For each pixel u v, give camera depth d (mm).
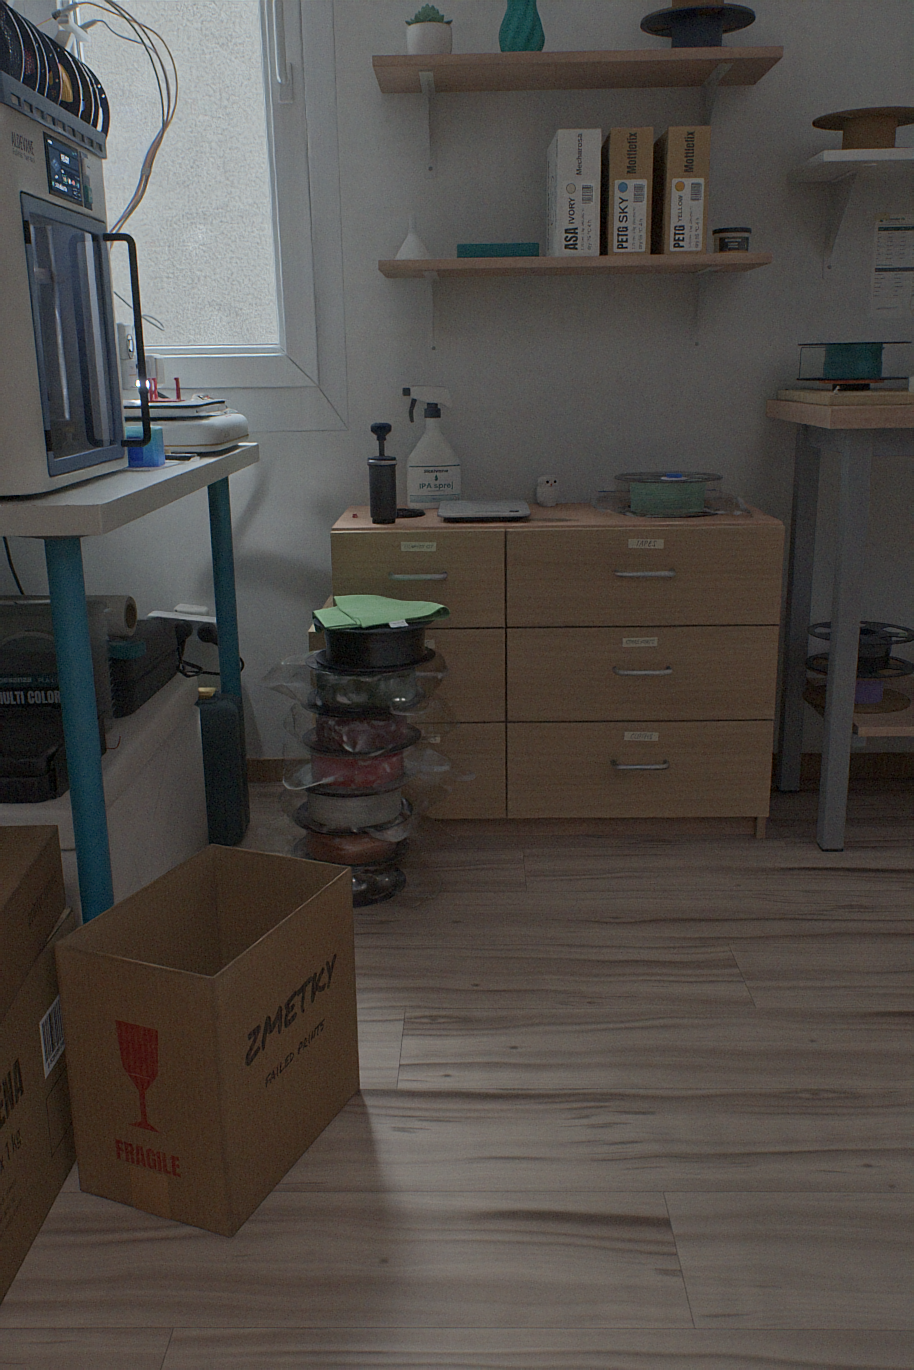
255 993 1259
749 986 1746
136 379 2056
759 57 2054
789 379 2397
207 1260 1231
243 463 2117
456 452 2446
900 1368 1090
